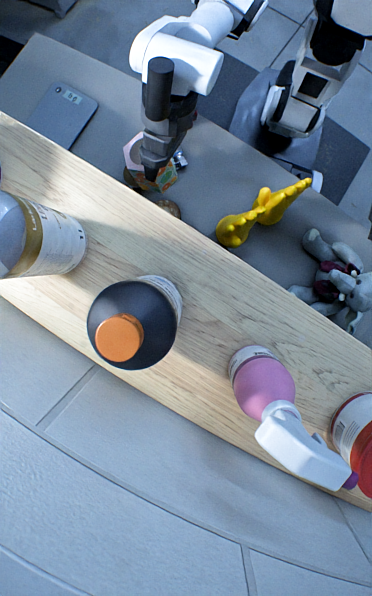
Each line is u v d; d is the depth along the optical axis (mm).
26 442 258
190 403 500
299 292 907
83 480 259
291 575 271
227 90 1762
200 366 496
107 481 276
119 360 261
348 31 723
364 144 1791
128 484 289
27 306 487
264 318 492
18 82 889
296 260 940
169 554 231
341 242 885
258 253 938
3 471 213
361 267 850
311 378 500
